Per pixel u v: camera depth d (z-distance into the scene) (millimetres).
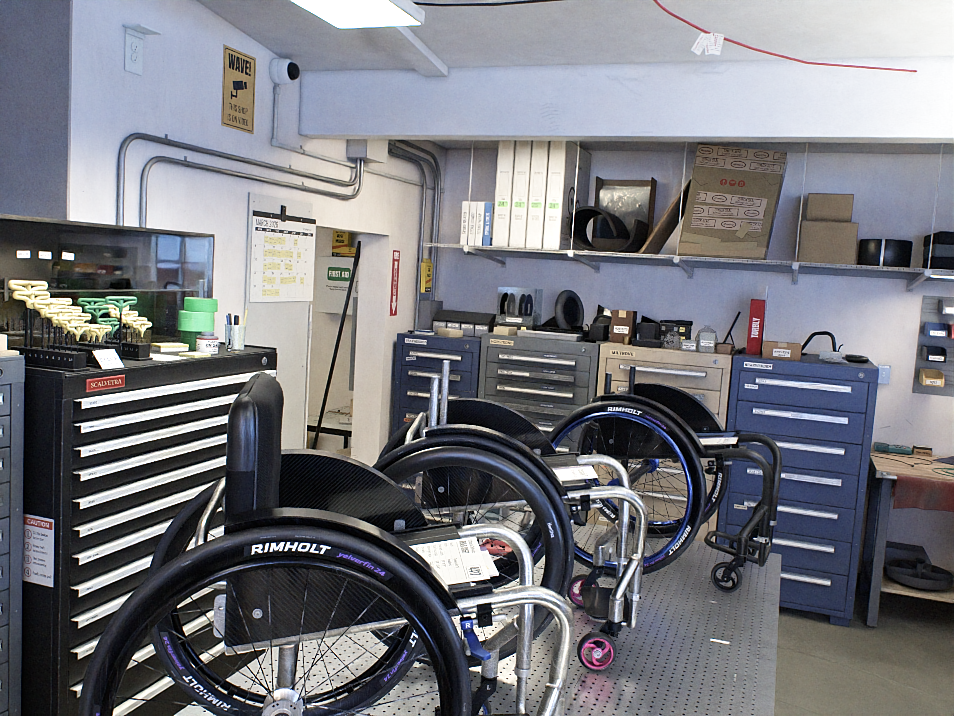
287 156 4230
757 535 3084
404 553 1367
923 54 3303
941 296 5069
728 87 3578
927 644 4549
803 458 4707
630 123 3727
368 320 5456
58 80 2963
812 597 4742
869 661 4294
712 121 3609
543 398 5198
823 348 5317
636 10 3176
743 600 2726
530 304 5528
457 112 3999
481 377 5325
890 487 4619
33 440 2441
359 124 4177
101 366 2540
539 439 2543
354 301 5599
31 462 2449
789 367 4696
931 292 5089
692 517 2761
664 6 3118
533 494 2065
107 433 2566
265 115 4029
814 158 5258
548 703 1468
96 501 2514
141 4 3230
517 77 3887
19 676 2488
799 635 4563
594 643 2188
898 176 5106
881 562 4661
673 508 4973
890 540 5264
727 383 4816
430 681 2066
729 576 2768
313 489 1716
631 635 2405
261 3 3470
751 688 2132
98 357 2552
